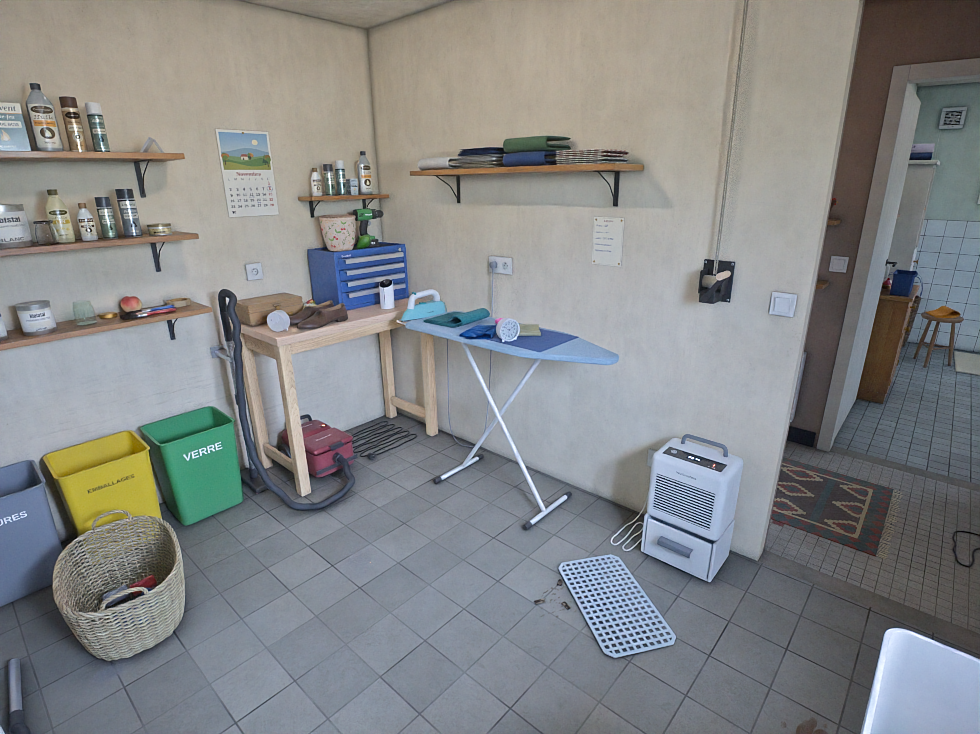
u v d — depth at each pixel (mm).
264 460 3009
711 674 1715
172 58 2319
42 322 2009
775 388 2010
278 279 2926
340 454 2886
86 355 2318
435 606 2020
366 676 1727
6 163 1981
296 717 1588
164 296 2509
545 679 1711
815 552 2279
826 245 2882
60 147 1970
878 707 862
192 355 2665
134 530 2155
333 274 2876
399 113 2993
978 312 4851
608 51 2104
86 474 2126
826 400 3081
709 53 1862
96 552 2071
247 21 2517
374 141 3195
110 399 2426
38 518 2032
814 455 3097
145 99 2278
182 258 2534
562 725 1560
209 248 2618
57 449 2306
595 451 2674
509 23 2370
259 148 2692
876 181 2649
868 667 1720
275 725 1563
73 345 2274
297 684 1698
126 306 2314
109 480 2197
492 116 2568
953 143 4670
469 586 2121
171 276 2514
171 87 2342
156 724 1560
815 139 1718
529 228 2593
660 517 2182
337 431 3021
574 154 2079
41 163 2061
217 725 1561
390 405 3643
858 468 2946
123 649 1754
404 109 2958
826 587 2077
